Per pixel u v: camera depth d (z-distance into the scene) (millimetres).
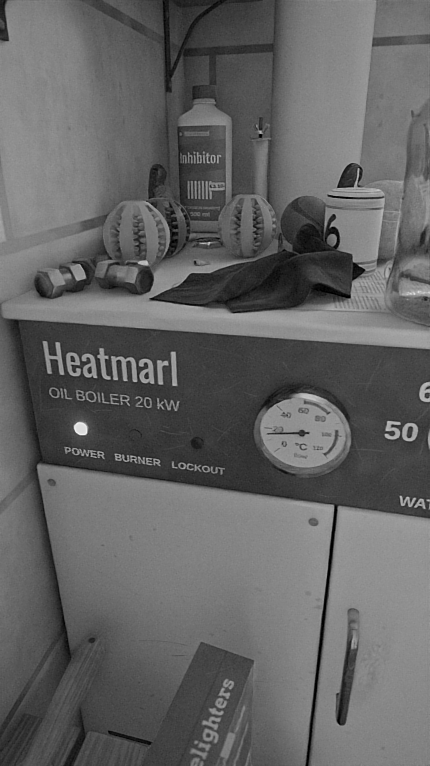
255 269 435
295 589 485
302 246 508
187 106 878
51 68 489
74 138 541
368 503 427
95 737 513
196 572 508
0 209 436
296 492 440
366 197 469
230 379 411
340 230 486
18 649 527
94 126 580
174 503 479
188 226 603
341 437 397
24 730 520
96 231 608
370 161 844
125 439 462
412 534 429
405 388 379
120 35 621
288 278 436
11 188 447
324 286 460
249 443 431
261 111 853
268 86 836
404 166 835
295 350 388
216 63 841
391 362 373
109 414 455
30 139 467
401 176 841
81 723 698
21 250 469
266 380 404
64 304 428
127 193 684
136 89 681
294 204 622
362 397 390
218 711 356
